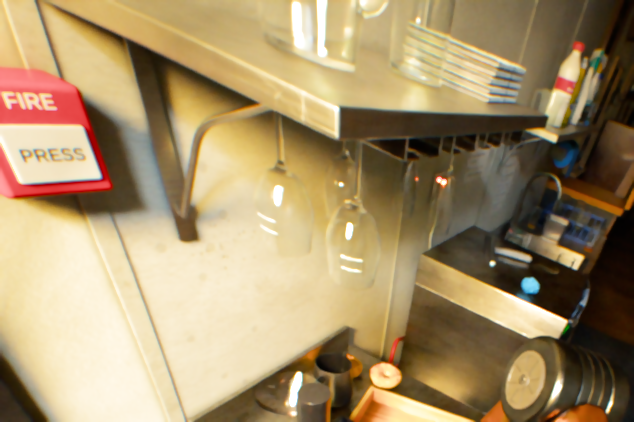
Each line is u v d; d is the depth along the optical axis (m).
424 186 1.111
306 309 0.862
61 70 0.384
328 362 0.883
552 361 0.321
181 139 0.497
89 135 0.388
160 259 0.536
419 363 1.458
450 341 1.340
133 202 0.480
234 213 0.602
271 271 0.718
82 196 0.435
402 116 0.369
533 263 1.417
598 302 4.300
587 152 4.135
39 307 0.452
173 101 0.473
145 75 0.435
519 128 0.703
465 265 1.230
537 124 0.798
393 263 1.144
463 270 1.197
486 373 1.356
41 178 0.370
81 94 0.372
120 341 0.545
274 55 0.364
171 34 0.316
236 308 0.685
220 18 0.423
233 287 0.660
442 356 1.393
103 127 0.428
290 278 0.771
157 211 0.507
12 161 0.350
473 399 1.452
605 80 3.093
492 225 1.976
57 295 0.461
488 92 0.660
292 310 0.821
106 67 0.410
